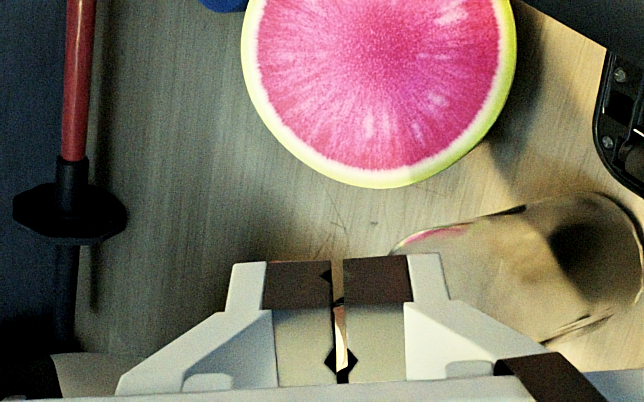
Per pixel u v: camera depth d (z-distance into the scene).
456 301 0.138
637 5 0.111
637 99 0.250
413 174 0.304
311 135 0.306
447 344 0.131
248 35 0.303
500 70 0.295
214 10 0.416
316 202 0.411
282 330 0.140
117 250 0.570
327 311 0.139
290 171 0.422
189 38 0.467
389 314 0.139
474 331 0.129
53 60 0.586
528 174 0.318
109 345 0.603
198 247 0.496
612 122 0.260
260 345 0.137
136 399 0.106
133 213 0.546
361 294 0.141
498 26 0.292
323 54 0.301
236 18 0.433
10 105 0.584
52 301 0.669
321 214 0.410
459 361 0.122
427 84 0.298
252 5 0.301
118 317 0.586
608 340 0.305
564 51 0.299
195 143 0.480
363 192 0.386
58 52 0.586
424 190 0.358
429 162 0.302
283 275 0.148
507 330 0.129
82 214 0.536
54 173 0.623
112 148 0.552
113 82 0.537
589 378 0.105
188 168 0.490
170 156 0.502
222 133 0.459
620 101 0.266
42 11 0.568
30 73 0.582
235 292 0.144
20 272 0.643
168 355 0.127
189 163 0.488
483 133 0.299
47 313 0.671
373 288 0.143
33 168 0.612
